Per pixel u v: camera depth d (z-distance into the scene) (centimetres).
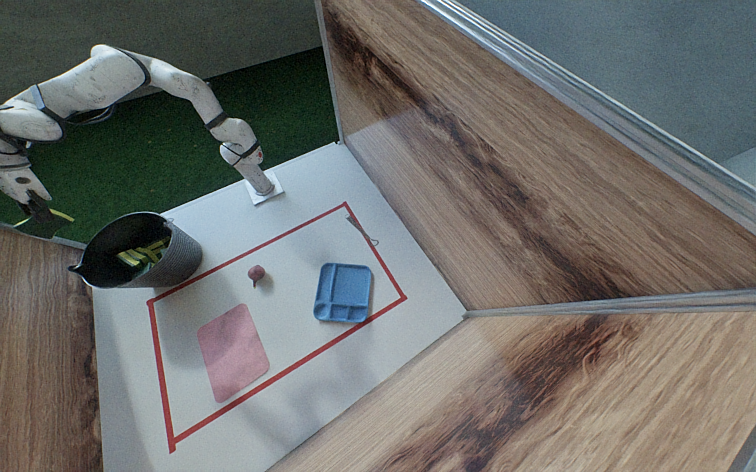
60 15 199.9
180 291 96.0
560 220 38.8
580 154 31.5
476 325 75.7
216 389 81.1
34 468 59.9
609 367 27.8
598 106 26.0
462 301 94.5
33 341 71.7
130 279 89.4
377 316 93.5
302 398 80.7
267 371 84.1
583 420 23.7
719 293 25.6
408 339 90.0
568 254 40.6
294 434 76.3
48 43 208.1
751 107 102.2
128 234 90.9
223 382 82.0
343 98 100.8
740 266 23.7
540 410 28.3
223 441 75.1
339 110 113.8
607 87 139.9
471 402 38.5
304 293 96.9
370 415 60.7
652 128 24.2
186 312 92.4
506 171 43.6
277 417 78.2
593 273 38.2
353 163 129.6
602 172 30.2
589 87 27.2
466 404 38.9
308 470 53.2
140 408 78.4
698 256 26.1
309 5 286.0
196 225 109.8
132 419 77.0
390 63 58.9
